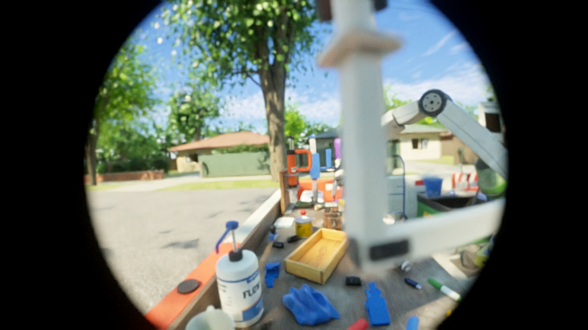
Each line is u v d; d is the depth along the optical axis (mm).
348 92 148
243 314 404
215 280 479
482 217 165
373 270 613
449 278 503
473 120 370
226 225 425
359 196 146
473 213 169
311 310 443
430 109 453
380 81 143
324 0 195
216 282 482
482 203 2175
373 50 140
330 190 3195
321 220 1131
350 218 160
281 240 898
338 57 152
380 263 148
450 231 158
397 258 148
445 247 156
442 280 503
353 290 527
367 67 139
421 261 624
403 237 151
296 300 464
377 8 188
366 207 145
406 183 3032
